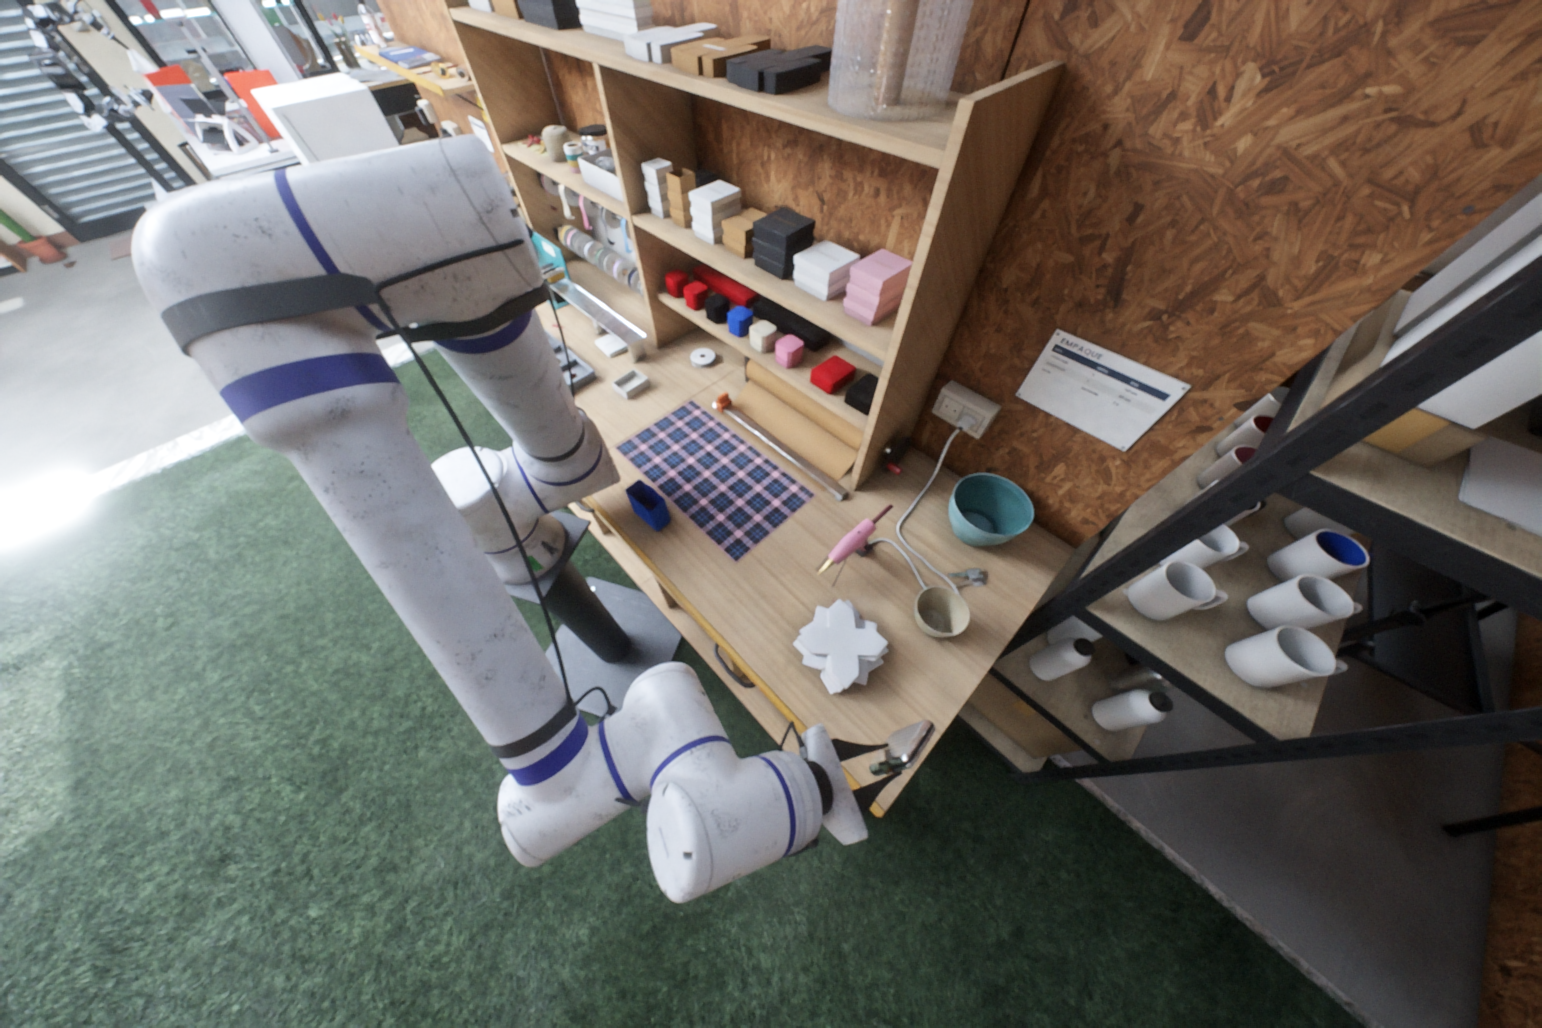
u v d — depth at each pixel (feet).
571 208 5.441
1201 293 2.007
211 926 4.357
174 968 4.187
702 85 2.411
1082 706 3.777
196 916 4.414
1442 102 1.374
